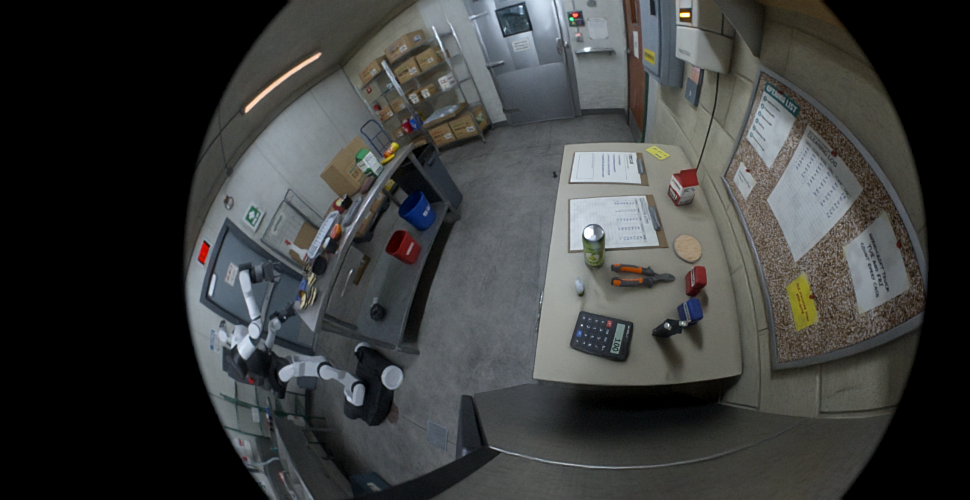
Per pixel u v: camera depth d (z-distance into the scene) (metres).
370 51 1.203
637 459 0.189
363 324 1.258
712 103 0.467
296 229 1.370
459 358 1.276
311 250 0.770
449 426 1.037
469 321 1.399
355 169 0.977
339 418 1.040
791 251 0.250
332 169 0.799
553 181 1.922
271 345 0.413
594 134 2.242
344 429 0.977
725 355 0.409
